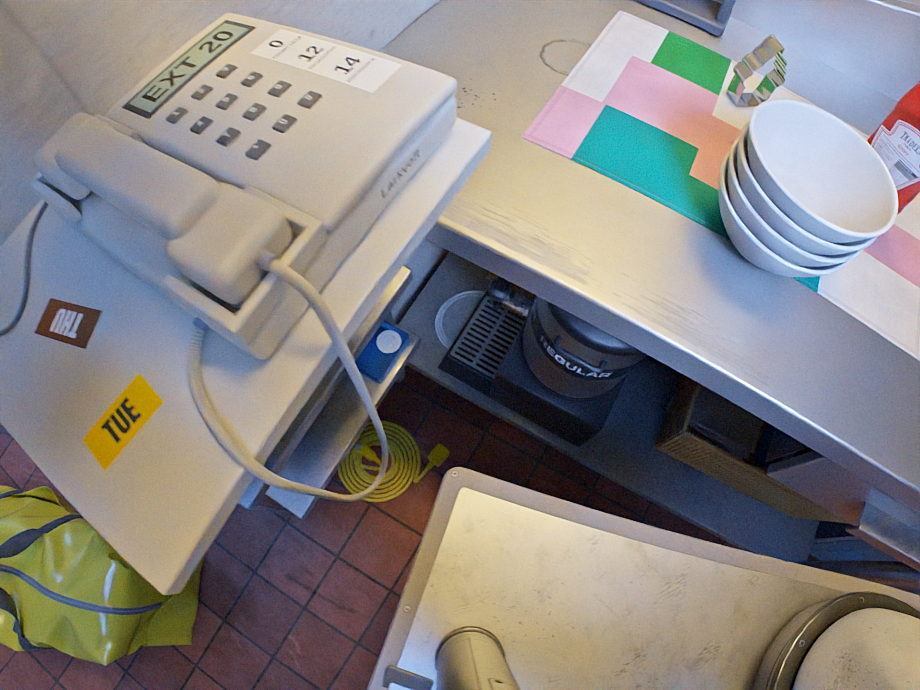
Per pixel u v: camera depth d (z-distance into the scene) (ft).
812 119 1.192
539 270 1.392
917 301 1.379
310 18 1.446
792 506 2.827
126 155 0.663
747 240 1.231
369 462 3.953
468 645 0.864
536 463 3.961
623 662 0.994
